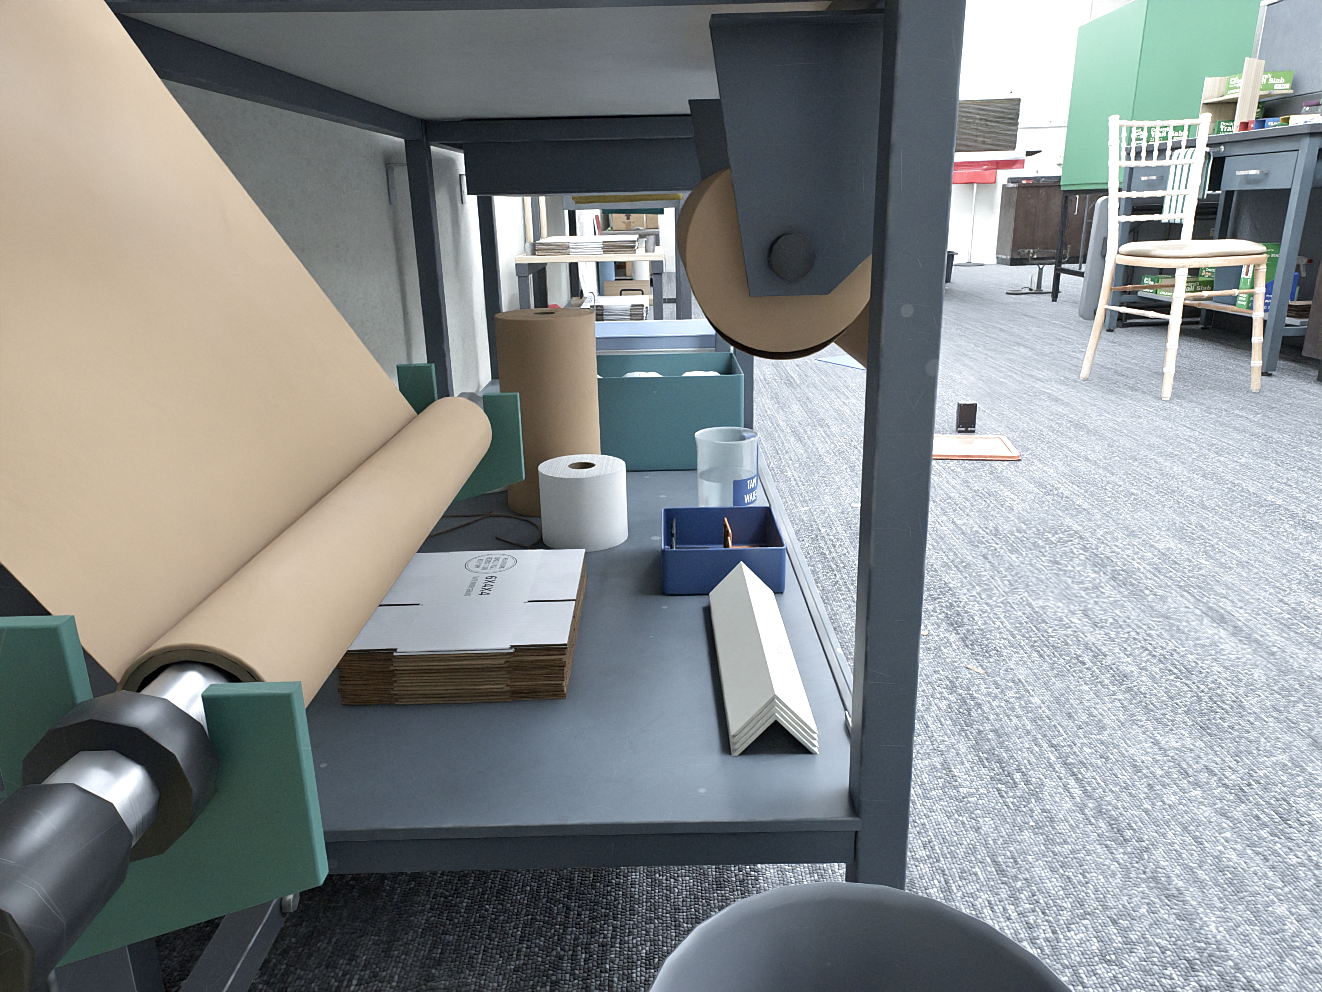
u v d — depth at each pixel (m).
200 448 0.317
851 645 1.450
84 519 0.253
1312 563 1.731
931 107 0.557
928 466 0.624
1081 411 2.957
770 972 0.571
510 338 1.331
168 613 0.260
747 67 0.654
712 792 0.741
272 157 1.240
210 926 0.918
